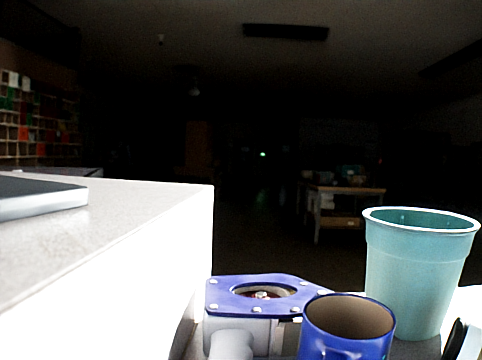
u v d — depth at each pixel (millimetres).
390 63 4708
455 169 5519
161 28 3912
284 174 19591
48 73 3264
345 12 3142
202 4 3205
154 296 203
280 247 3587
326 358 178
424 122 8155
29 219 169
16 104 2438
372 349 179
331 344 187
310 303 243
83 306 111
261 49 4717
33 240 130
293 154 13994
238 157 15670
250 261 3053
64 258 114
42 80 3168
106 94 8749
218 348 252
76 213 202
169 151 14640
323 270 2820
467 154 5529
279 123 15297
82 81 6939
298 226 4759
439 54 3895
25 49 2755
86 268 115
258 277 377
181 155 15802
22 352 71
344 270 2810
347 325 254
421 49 3852
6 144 2315
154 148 13778
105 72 6192
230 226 4594
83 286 112
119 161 8346
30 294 79
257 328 282
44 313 85
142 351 175
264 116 13077
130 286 162
